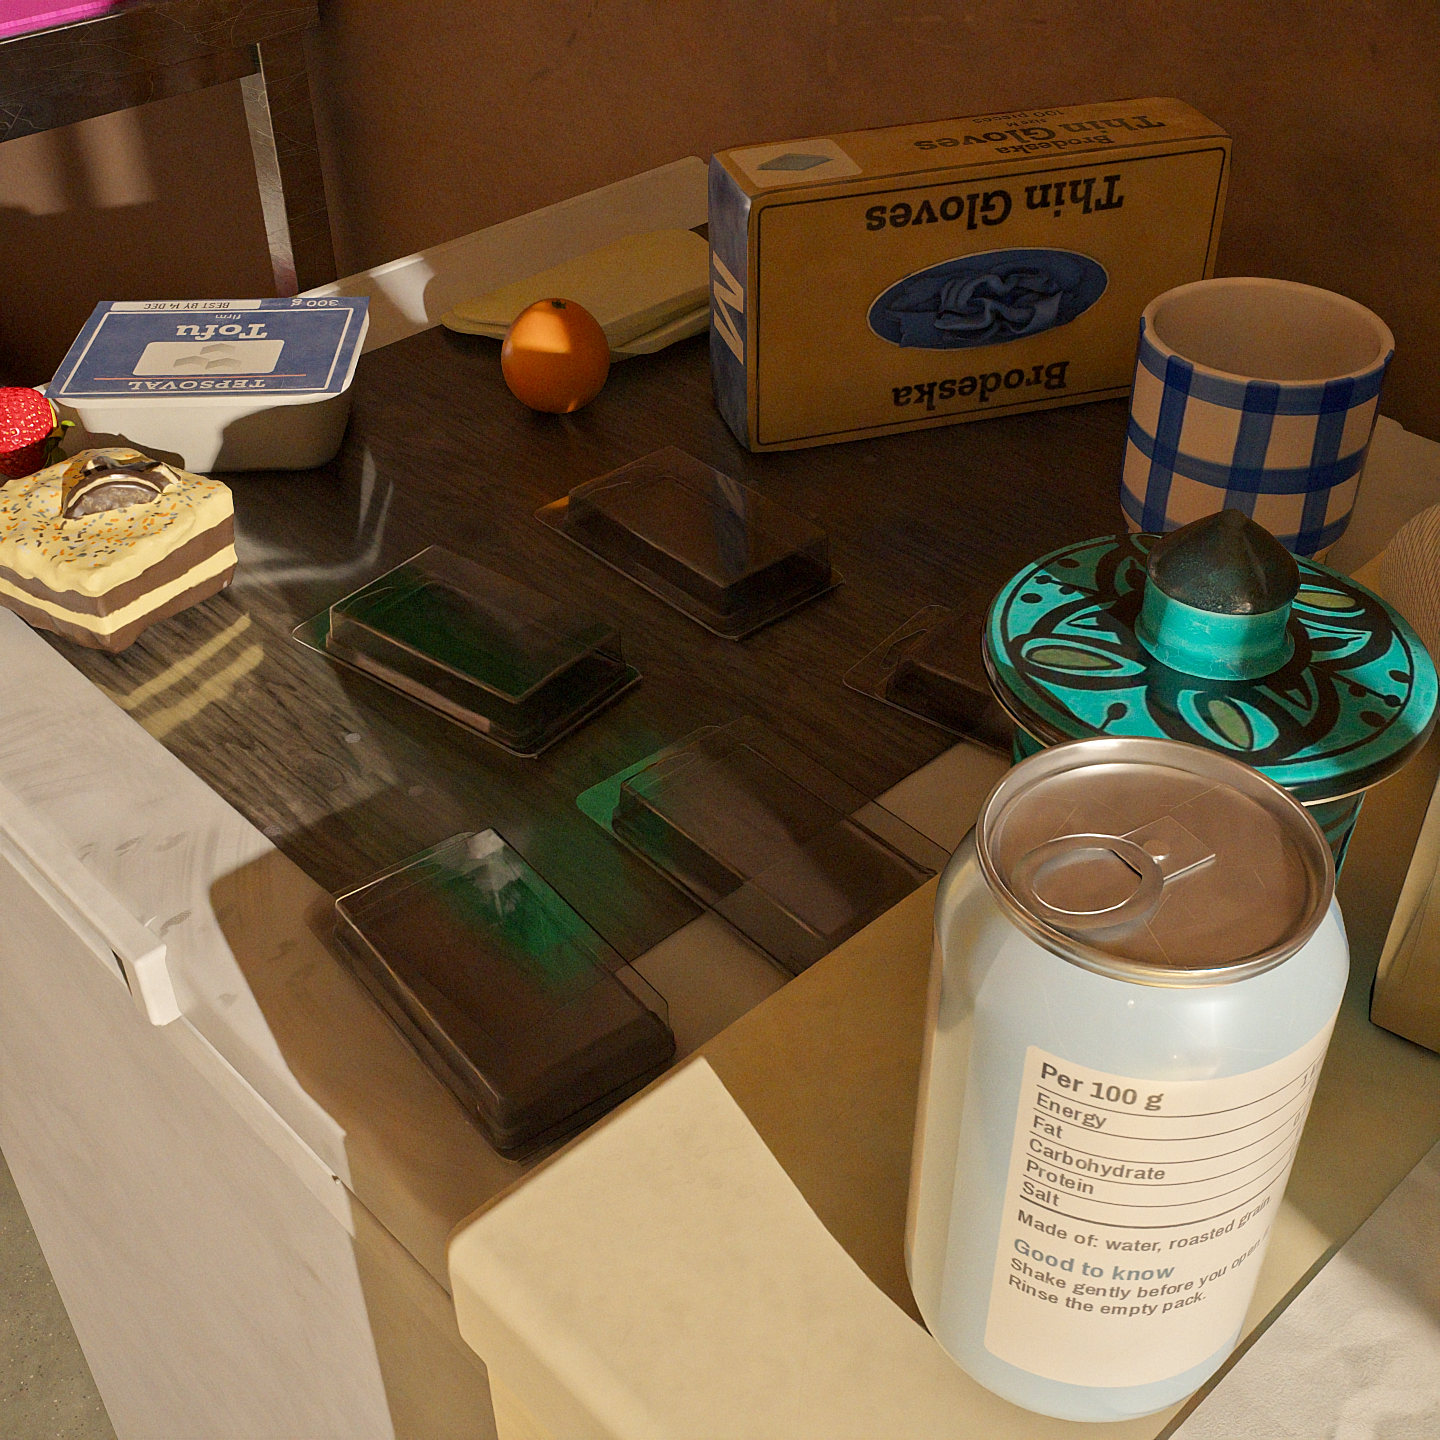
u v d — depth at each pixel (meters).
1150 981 0.258
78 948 0.650
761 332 0.736
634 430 0.794
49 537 0.652
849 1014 0.412
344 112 1.454
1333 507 0.660
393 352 0.858
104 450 0.703
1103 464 0.766
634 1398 0.336
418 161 1.405
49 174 1.954
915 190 0.719
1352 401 0.630
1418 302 0.835
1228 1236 0.291
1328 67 0.817
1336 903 0.280
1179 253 0.774
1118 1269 0.291
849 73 1.033
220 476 0.766
